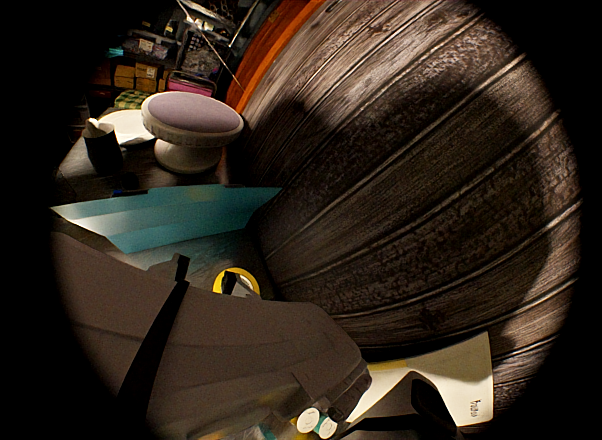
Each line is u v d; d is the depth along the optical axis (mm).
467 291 98
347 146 194
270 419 116
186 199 131
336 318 234
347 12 113
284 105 275
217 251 284
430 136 117
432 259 132
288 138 272
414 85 109
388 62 118
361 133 176
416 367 111
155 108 135
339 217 217
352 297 210
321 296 254
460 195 105
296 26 202
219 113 292
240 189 185
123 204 63
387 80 130
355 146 186
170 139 174
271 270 362
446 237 120
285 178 287
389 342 166
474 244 96
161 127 144
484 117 64
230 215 275
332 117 201
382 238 176
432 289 130
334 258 229
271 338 55
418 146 130
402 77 115
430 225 133
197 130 210
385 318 173
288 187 284
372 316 187
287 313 85
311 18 173
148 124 130
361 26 113
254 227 394
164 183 236
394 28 84
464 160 95
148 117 121
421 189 137
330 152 214
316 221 247
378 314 180
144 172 194
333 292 235
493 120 57
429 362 103
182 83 411
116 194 95
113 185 120
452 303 110
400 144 145
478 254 92
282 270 329
